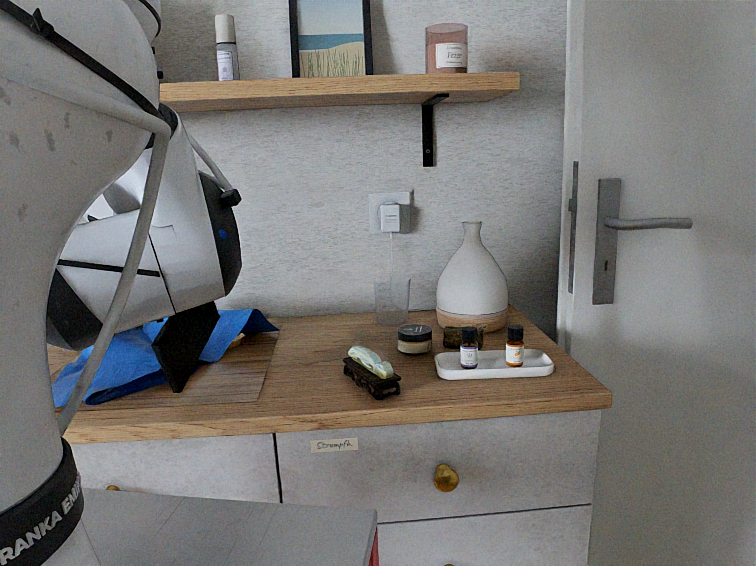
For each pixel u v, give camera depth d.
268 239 1.073
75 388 0.304
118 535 0.418
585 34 0.844
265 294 1.098
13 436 0.235
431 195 1.076
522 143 1.064
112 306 0.301
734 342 0.993
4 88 0.198
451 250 1.105
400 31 0.999
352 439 0.695
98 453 0.675
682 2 0.842
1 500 0.230
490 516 0.740
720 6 0.847
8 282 0.223
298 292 1.103
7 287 0.223
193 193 0.434
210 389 0.750
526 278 1.131
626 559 1.095
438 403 0.686
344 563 0.384
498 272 0.936
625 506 1.062
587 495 0.744
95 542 0.410
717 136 0.898
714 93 0.880
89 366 0.303
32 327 0.246
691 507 1.076
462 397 0.700
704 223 0.933
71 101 0.209
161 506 0.455
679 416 1.022
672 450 1.039
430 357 0.842
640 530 1.080
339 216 1.072
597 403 0.696
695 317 0.975
